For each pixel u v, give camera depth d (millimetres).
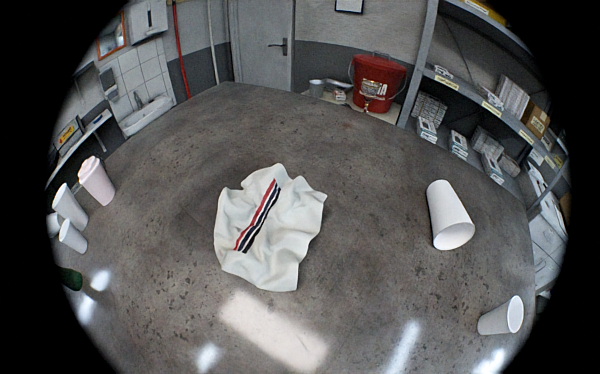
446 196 309
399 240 325
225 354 189
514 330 108
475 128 789
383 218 356
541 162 520
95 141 639
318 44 969
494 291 234
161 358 154
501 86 478
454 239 309
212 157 447
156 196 358
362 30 781
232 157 448
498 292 230
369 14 685
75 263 190
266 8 919
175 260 274
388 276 282
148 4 387
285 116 584
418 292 260
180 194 367
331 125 559
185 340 189
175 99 1132
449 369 155
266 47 1189
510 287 229
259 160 443
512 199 415
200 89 1303
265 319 233
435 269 285
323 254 306
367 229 339
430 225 347
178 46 852
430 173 452
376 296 261
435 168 468
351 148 490
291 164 438
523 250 285
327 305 253
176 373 145
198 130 531
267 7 910
